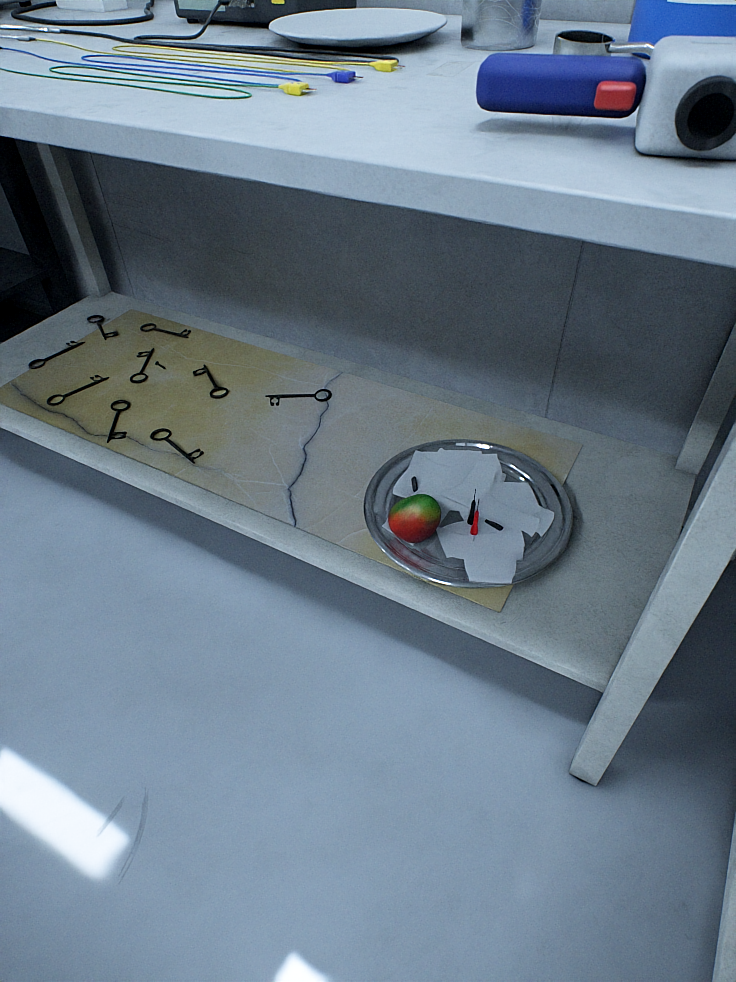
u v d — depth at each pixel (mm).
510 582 924
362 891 814
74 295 1846
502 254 1120
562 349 1178
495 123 502
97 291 1656
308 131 497
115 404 1309
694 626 1091
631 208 379
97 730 979
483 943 771
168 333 1509
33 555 1242
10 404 1318
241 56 724
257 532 1043
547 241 1066
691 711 980
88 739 969
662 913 790
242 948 773
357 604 1140
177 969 760
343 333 1421
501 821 871
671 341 1068
